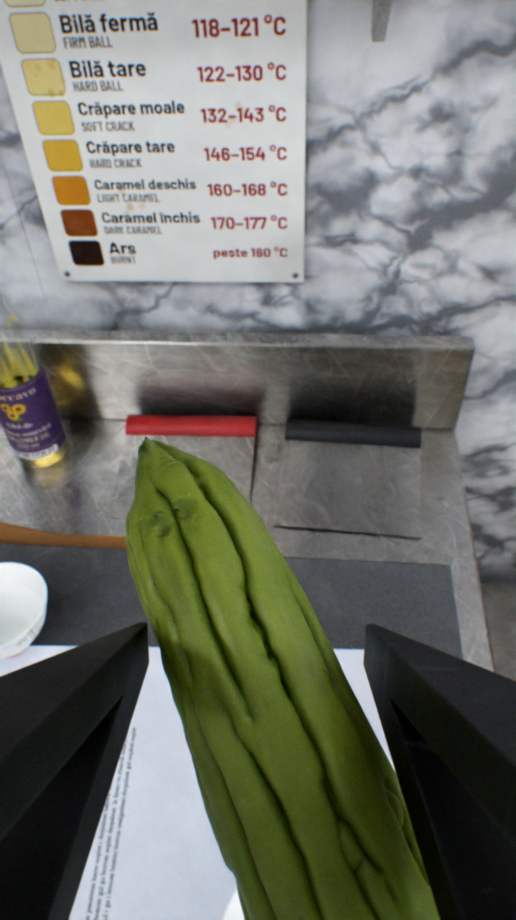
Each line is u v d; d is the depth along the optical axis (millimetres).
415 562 533
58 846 101
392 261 558
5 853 100
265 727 119
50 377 631
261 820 115
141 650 136
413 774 111
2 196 548
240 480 590
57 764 93
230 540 136
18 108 486
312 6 433
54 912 95
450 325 598
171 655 130
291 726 119
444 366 580
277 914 113
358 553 542
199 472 146
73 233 554
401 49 446
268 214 527
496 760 80
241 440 614
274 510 577
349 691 132
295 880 112
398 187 513
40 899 95
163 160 503
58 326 638
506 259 547
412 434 596
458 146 487
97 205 534
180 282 591
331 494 576
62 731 95
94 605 479
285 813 116
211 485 143
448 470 598
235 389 621
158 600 134
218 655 125
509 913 93
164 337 594
